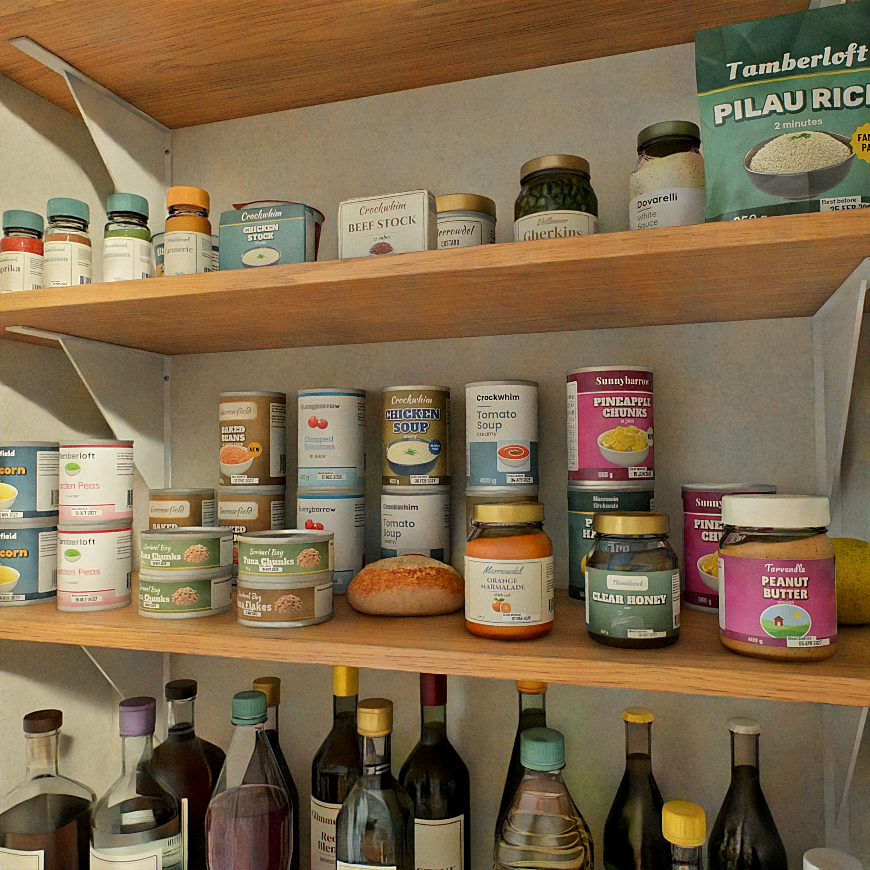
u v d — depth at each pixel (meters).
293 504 0.940
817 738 0.755
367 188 0.922
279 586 0.646
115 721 1.011
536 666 0.543
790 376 0.772
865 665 0.511
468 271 0.573
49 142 0.930
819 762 0.754
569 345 0.842
